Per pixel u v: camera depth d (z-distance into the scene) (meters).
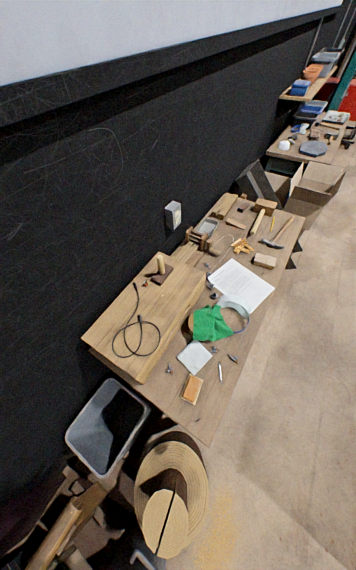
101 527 1.064
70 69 0.362
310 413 1.360
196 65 0.673
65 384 0.841
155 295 0.796
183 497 0.695
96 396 1.050
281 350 1.609
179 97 0.671
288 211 1.836
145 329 0.714
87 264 0.647
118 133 0.535
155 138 0.660
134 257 0.865
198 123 0.833
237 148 1.360
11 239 0.427
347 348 1.601
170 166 0.798
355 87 3.083
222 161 1.235
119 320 0.738
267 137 1.934
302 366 1.534
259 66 1.092
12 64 0.299
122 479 1.169
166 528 0.626
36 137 0.387
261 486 1.164
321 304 1.836
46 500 1.089
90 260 0.651
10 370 0.573
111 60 0.412
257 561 1.009
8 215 0.403
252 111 1.296
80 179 0.500
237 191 1.862
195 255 1.099
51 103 0.352
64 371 0.795
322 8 1.518
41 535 1.060
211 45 0.637
